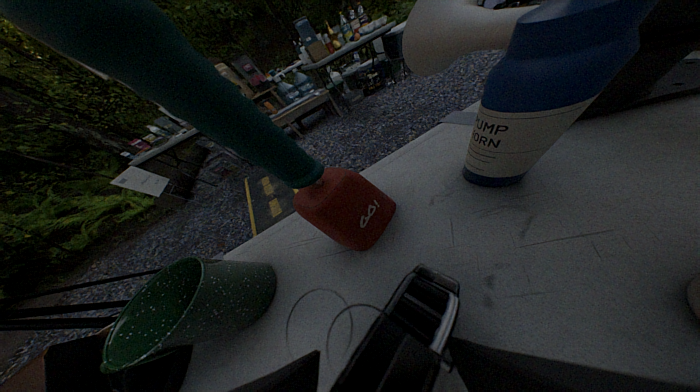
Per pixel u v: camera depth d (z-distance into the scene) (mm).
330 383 117
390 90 2382
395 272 150
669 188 123
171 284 159
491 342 104
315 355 62
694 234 105
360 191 131
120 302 726
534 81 80
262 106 5627
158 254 1623
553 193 148
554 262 118
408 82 2354
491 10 101
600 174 145
